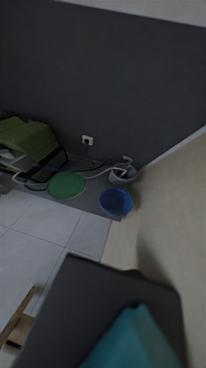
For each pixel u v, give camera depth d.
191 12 0.181
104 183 0.754
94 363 0.135
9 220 0.815
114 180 0.680
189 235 0.246
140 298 0.196
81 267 0.213
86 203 0.634
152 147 0.526
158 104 0.332
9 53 0.320
